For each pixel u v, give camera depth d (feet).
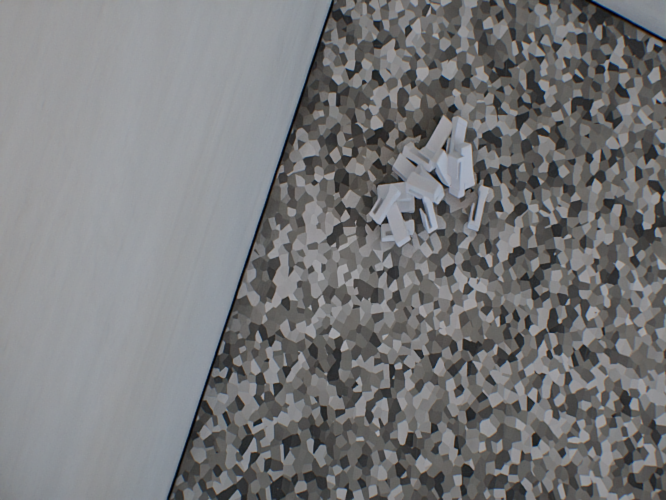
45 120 2.957
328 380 7.088
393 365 7.111
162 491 6.720
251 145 6.088
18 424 3.534
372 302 7.152
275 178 7.657
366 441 7.052
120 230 4.012
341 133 7.270
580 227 7.247
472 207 7.179
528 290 7.191
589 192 7.275
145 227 4.354
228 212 6.026
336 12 7.361
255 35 5.293
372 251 7.189
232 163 5.710
